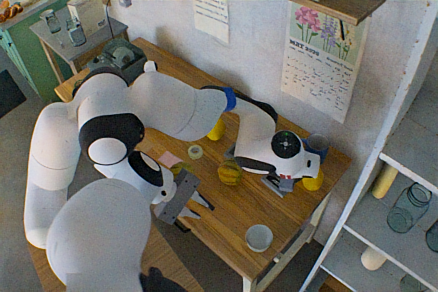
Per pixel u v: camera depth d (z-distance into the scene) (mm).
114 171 609
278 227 1020
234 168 1076
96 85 575
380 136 620
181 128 621
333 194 1402
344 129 1125
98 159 539
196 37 1445
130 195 369
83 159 2260
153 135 1310
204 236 1015
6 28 1969
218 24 1268
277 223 1030
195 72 1566
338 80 1003
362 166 1163
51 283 912
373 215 913
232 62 1369
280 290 1605
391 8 730
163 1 1451
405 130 680
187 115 610
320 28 931
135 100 571
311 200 1076
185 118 610
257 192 1111
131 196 369
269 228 1020
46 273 934
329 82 1037
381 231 876
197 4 1283
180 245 1807
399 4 706
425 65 597
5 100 2799
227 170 1074
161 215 756
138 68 1515
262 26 1114
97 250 272
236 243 994
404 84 510
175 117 599
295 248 1530
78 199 313
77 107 573
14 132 2502
